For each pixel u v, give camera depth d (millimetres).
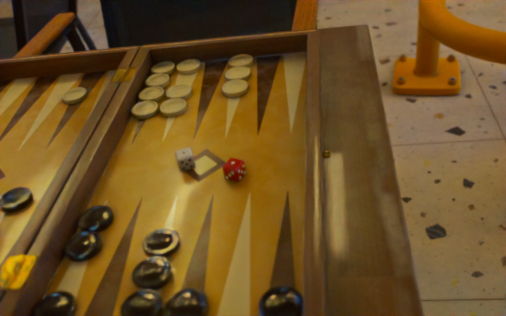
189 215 466
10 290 392
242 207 464
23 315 389
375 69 633
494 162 1592
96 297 408
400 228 429
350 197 466
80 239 454
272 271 403
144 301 390
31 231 441
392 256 408
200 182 500
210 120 582
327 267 408
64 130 610
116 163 544
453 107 1842
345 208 456
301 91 602
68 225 460
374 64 642
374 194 464
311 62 600
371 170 490
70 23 1213
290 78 629
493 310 1205
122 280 418
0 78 740
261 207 461
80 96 655
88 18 3025
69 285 422
